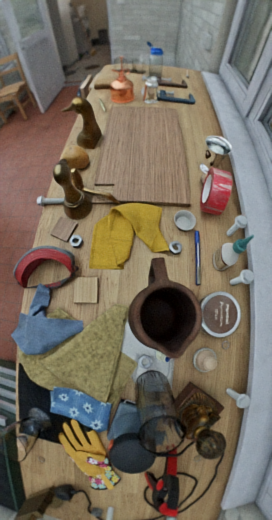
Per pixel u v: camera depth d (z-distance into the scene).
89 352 0.399
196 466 0.329
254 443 0.293
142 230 0.499
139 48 1.643
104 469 0.319
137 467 0.231
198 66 0.864
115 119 0.614
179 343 0.276
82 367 0.381
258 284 0.399
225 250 0.410
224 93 0.635
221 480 0.308
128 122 0.608
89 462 0.310
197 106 0.679
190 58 1.030
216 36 0.506
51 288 0.460
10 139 1.831
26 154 1.731
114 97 0.657
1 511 0.242
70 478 0.314
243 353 0.415
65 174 0.369
